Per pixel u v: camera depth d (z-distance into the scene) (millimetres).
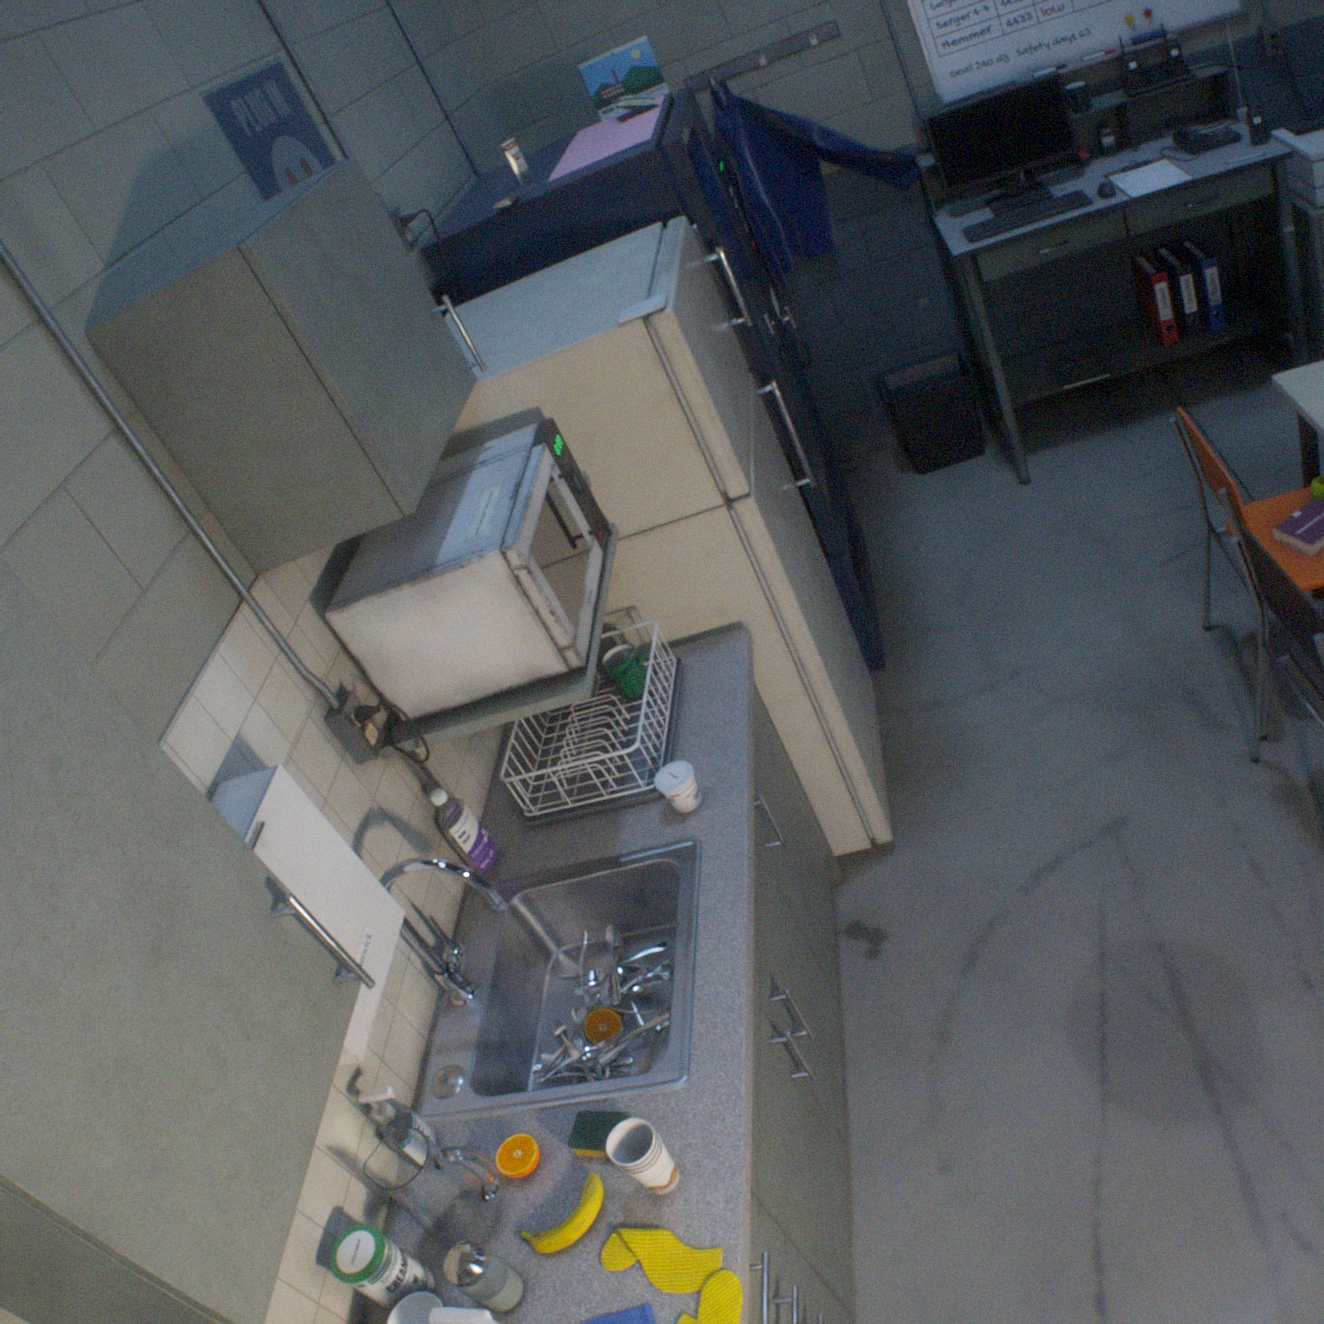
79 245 1617
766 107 3774
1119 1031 2365
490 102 3905
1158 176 3380
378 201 1941
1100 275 4139
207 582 1745
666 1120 1639
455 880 2224
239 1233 999
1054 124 3498
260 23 2354
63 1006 891
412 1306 1504
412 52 3263
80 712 1003
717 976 1811
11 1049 828
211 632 1724
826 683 2683
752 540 2437
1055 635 3421
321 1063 1195
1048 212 3461
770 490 2623
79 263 1609
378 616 1923
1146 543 3559
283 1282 1445
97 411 1584
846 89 3783
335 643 2043
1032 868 2806
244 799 1559
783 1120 1913
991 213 3694
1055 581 3614
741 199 4073
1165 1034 2308
